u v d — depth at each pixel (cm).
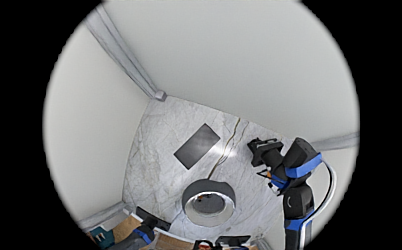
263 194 29.8
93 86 12.5
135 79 24.5
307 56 5.4
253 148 30.0
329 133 12.8
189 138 34.0
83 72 7.8
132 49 15.7
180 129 37.0
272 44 7.8
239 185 31.6
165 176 33.1
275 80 13.7
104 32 5.8
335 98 5.1
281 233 14.3
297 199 8.3
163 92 36.9
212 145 33.3
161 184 32.4
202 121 37.5
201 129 34.6
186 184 32.4
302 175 9.6
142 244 10.7
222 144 35.4
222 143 35.5
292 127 25.1
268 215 26.3
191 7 6.1
